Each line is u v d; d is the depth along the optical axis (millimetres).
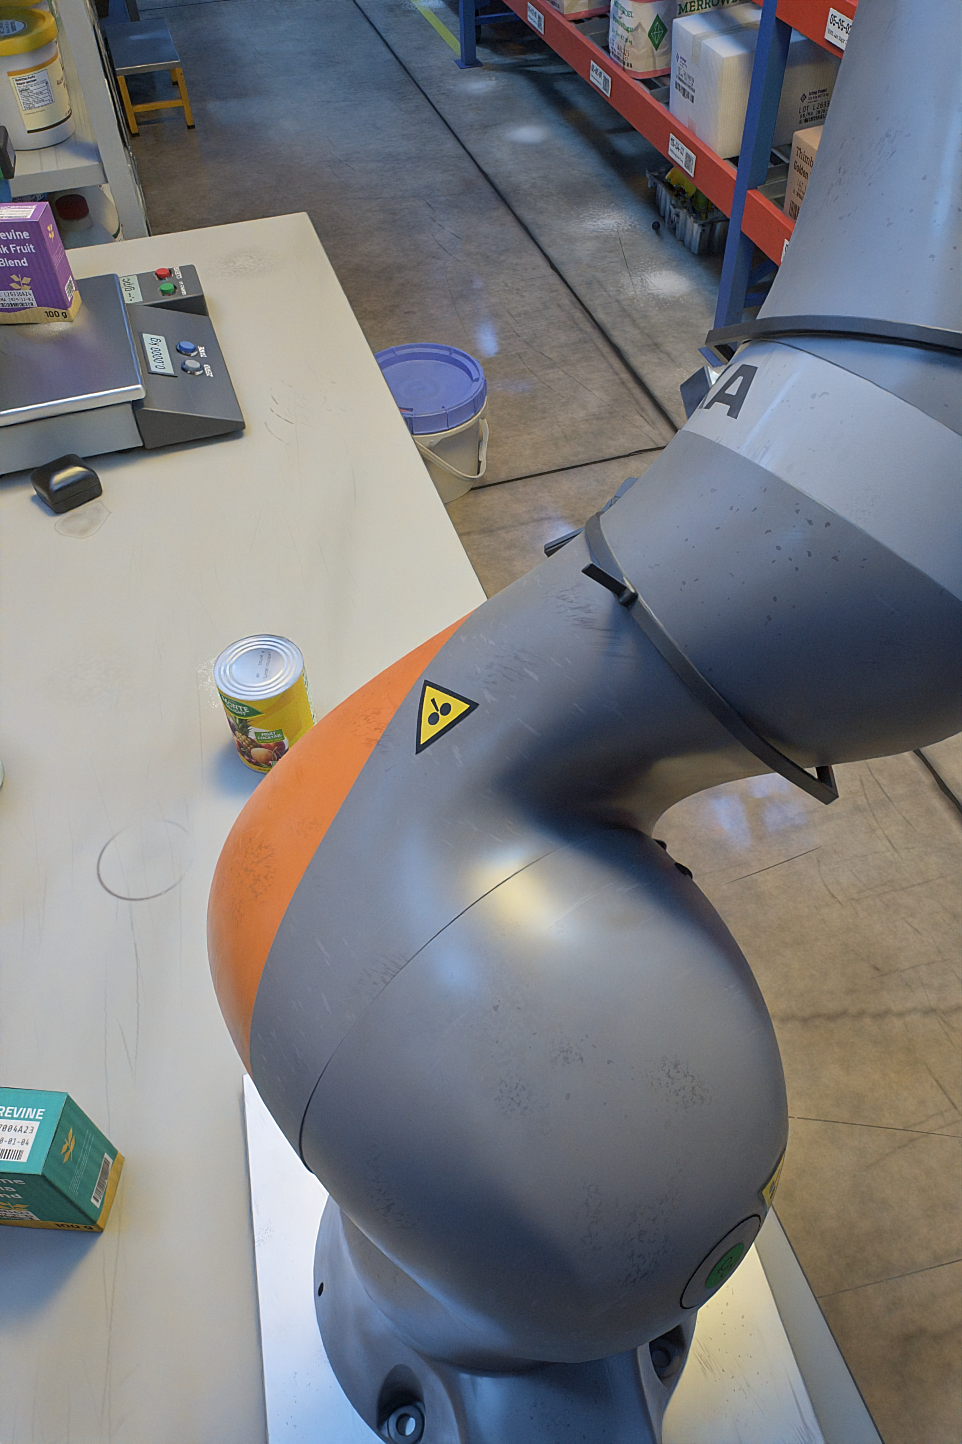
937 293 278
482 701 336
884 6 301
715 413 319
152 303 1390
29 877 878
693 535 305
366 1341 564
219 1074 767
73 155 1597
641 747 327
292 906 347
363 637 1051
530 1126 298
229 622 1069
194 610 1081
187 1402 637
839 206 303
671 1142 306
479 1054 304
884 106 294
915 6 290
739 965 347
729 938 357
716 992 328
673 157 2850
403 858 333
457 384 2434
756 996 346
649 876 346
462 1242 309
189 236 1614
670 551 308
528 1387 492
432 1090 305
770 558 292
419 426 2327
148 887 870
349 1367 600
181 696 1005
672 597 306
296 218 1646
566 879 331
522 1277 308
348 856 340
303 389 1338
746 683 304
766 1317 643
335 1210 615
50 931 845
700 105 2697
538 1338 334
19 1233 700
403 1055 310
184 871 879
